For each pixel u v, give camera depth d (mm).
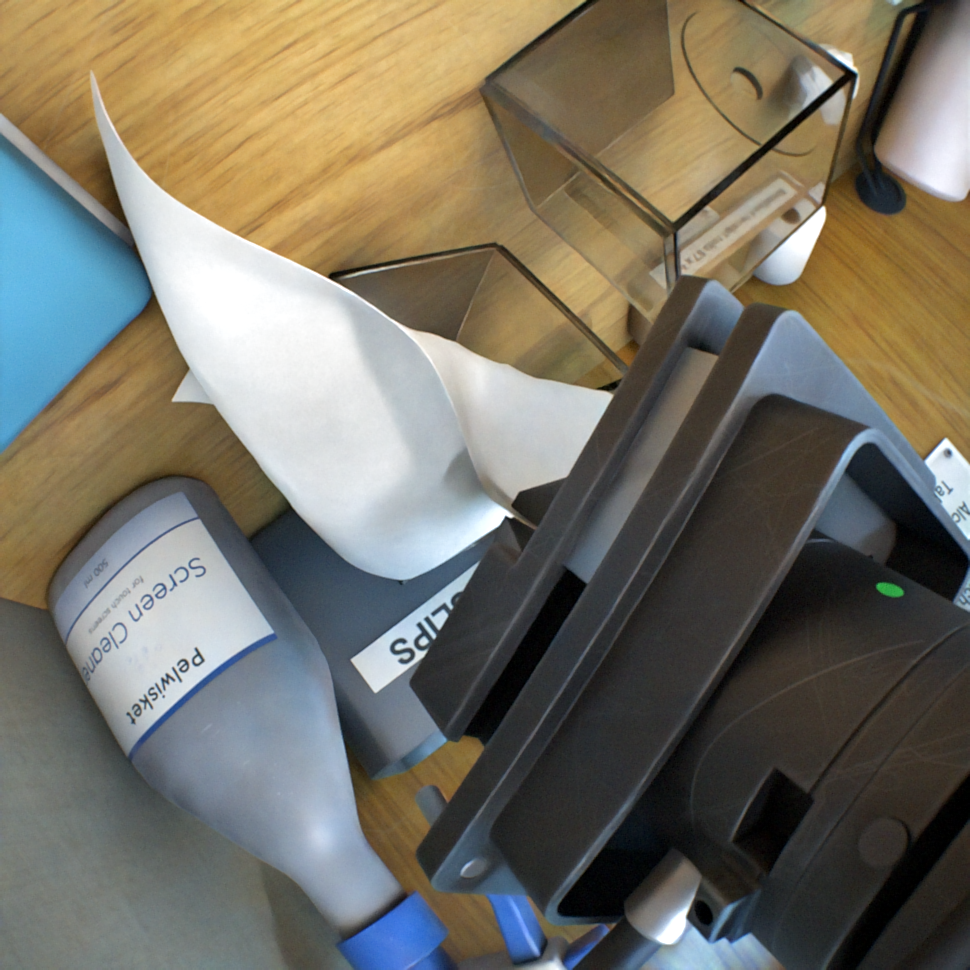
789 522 90
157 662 225
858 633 85
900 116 376
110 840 199
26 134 126
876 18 315
